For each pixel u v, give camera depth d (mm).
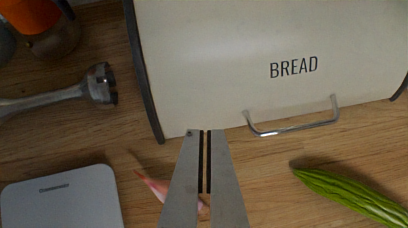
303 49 382
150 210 436
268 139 468
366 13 373
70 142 475
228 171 146
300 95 424
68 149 471
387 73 418
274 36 372
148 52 366
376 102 483
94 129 481
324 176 414
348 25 375
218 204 131
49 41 488
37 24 445
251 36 370
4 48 541
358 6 370
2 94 508
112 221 415
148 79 378
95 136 477
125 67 517
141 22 358
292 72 394
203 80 386
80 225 413
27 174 458
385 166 446
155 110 416
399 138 461
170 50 367
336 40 381
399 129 466
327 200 433
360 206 398
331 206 430
